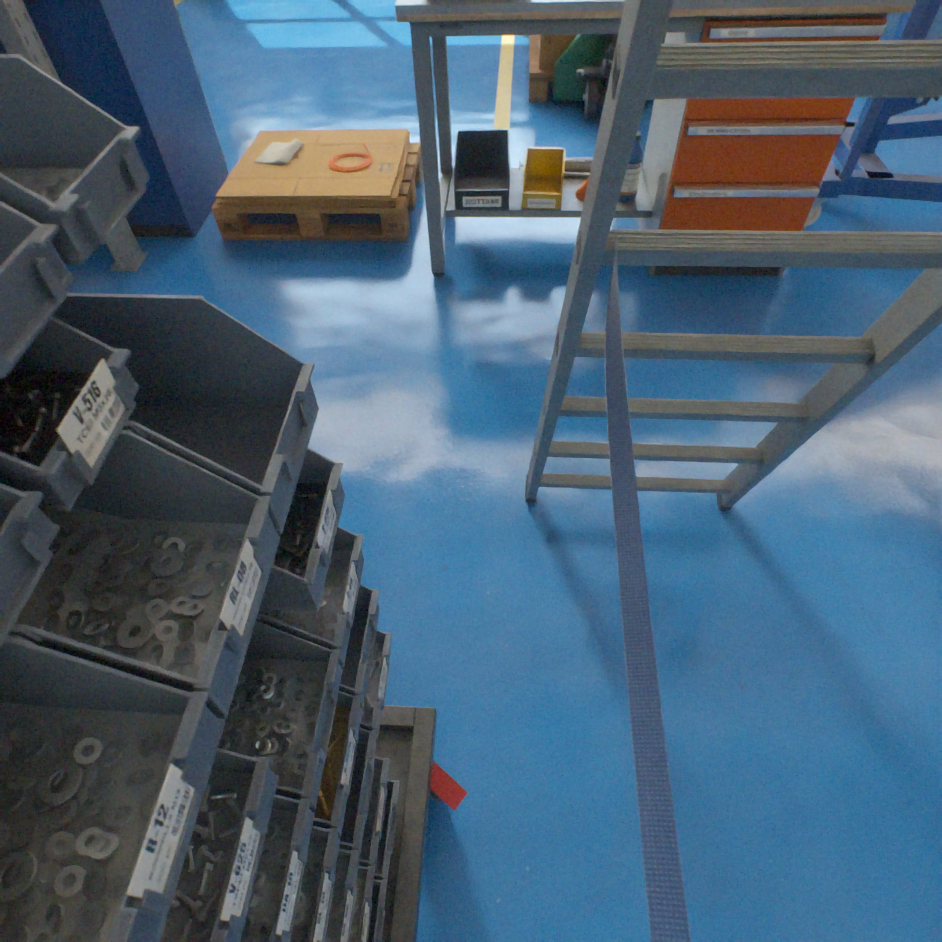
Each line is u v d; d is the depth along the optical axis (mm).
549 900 1203
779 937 1156
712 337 995
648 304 2346
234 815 490
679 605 1578
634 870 1228
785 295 2352
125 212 402
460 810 1305
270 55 4144
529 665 1494
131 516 498
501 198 2427
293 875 560
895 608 1553
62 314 533
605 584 1621
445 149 2596
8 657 345
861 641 1503
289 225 2746
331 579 766
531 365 2157
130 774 381
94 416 382
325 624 735
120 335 547
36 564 341
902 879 1205
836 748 1355
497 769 1352
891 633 1513
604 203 675
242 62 4080
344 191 2555
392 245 2658
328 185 2591
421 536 1733
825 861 1227
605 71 3108
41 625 430
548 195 2404
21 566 333
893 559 1639
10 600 327
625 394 690
